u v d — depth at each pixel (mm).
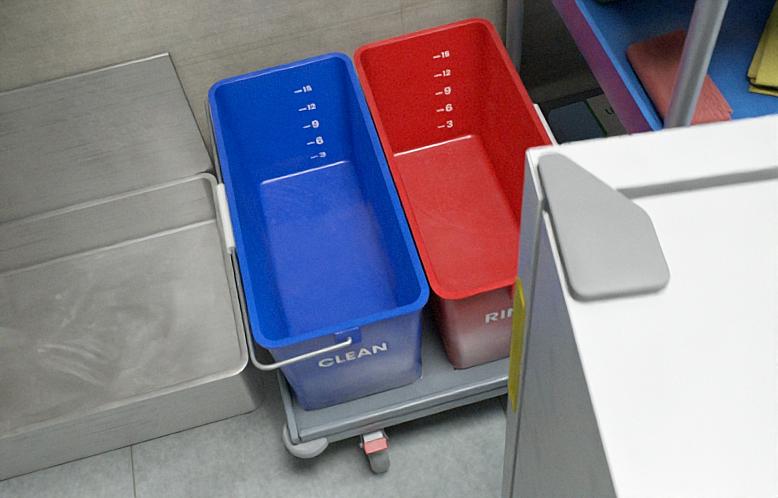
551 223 501
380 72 1307
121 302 1488
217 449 1355
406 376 1182
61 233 1505
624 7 1050
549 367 562
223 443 1360
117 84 1292
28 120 1304
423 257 1045
